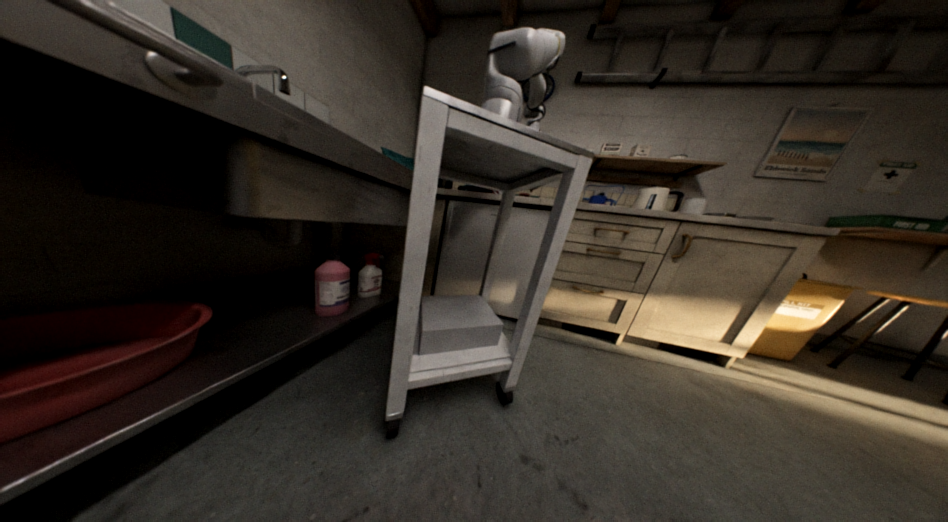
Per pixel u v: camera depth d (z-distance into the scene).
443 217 0.990
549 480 0.389
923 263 1.086
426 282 1.086
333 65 0.842
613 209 0.793
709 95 1.106
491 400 0.553
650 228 0.802
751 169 1.141
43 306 0.435
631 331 0.903
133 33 0.159
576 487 0.384
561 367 0.733
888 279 1.129
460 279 1.038
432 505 0.334
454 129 0.284
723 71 1.020
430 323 0.487
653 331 0.884
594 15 1.127
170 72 0.208
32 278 0.418
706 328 0.844
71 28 0.164
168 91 0.212
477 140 0.310
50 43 0.159
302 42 0.728
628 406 0.595
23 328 0.327
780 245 0.725
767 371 0.894
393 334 0.800
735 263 0.771
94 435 0.245
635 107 1.183
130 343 0.386
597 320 0.926
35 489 0.296
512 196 0.686
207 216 0.622
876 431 0.625
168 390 0.310
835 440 0.571
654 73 1.075
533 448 0.443
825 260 1.166
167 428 0.391
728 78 1.042
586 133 1.262
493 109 0.416
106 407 0.276
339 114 0.918
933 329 1.139
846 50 0.970
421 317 0.530
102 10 0.147
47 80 0.299
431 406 0.511
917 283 1.109
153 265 0.553
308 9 0.719
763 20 0.952
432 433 0.447
